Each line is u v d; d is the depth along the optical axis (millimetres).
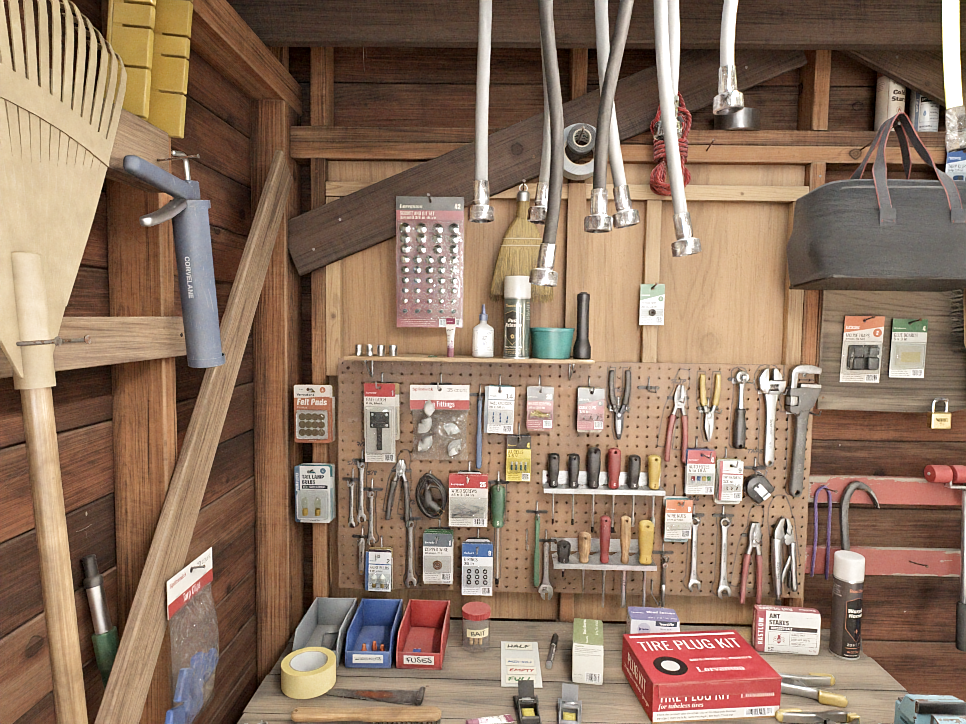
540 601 1687
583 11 1366
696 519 1602
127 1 861
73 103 692
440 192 1562
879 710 1285
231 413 1465
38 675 858
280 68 1503
